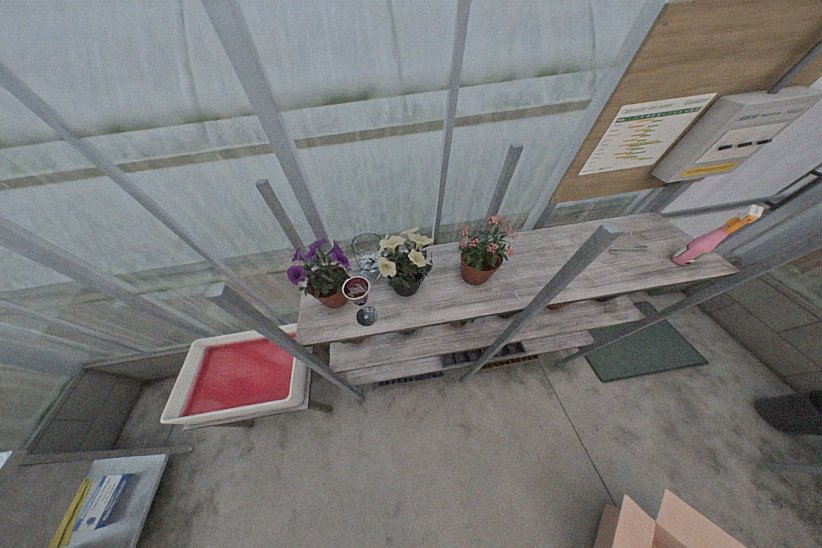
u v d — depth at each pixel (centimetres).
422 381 169.2
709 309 183.2
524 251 88.3
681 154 74.5
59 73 200.6
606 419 147.2
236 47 44.7
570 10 214.9
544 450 139.9
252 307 48.1
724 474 127.9
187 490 140.4
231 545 124.7
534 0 214.6
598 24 216.0
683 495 124.1
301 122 213.7
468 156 231.2
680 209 120.8
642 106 63.8
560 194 86.0
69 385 141.6
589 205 265.6
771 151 97.7
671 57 55.5
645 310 189.8
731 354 165.4
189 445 154.9
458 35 49.1
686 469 130.3
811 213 134.4
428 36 210.6
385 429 152.5
